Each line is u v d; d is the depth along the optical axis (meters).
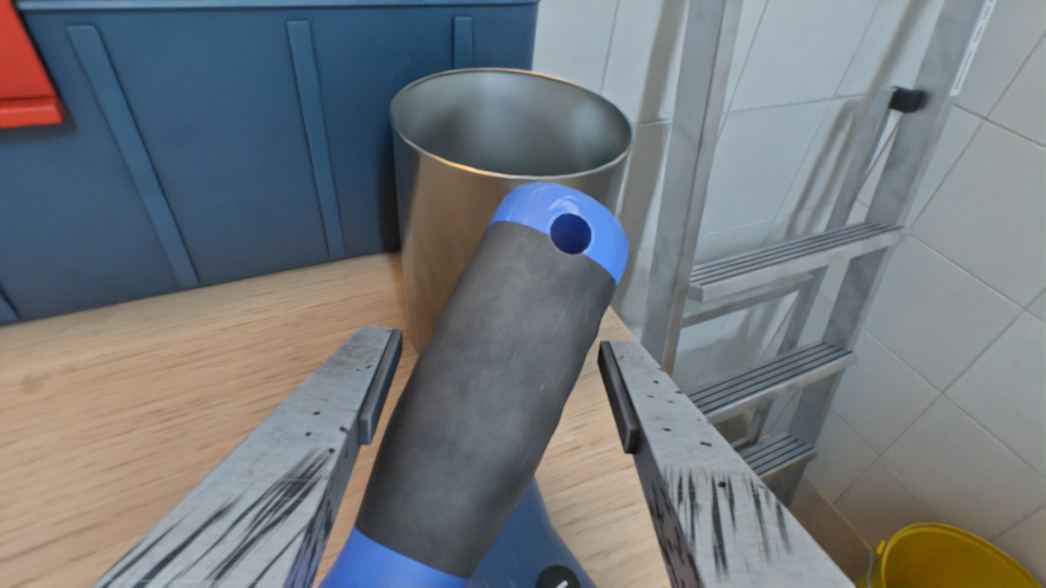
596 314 0.113
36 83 0.172
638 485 0.206
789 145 0.800
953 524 0.971
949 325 0.899
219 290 0.255
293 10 0.197
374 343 0.112
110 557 0.167
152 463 0.190
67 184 0.200
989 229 0.817
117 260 0.225
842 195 0.803
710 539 0.071
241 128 0.214
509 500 0.101
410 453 0.097
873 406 1.057
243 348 0.232
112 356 0.221
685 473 0.083
